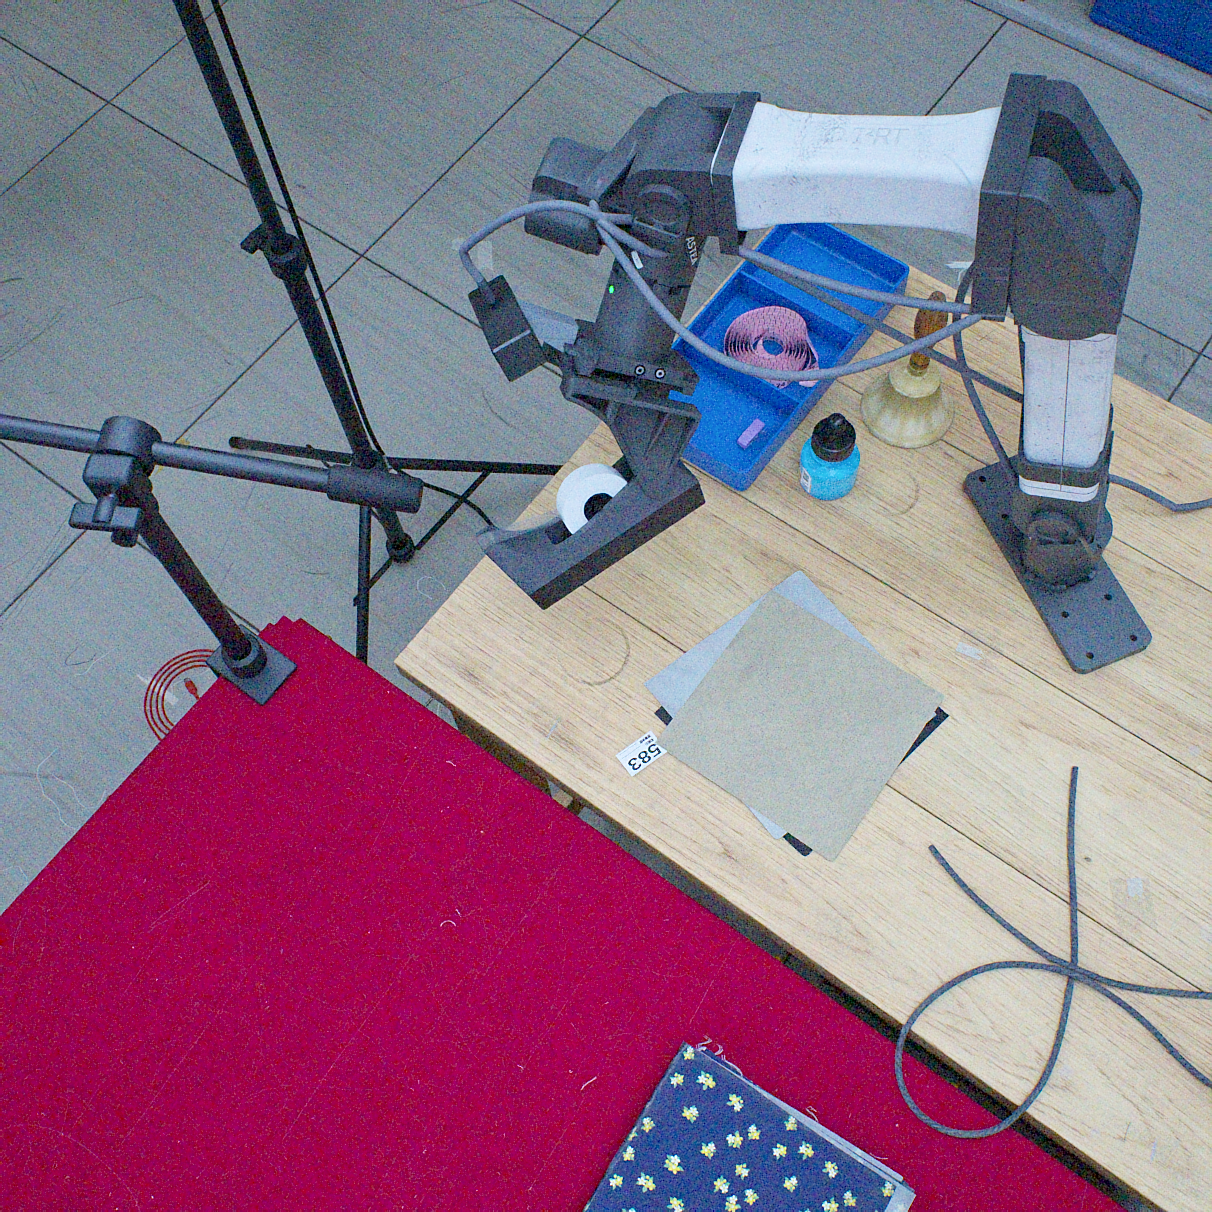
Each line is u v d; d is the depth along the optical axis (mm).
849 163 820
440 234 2326
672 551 1193
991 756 1103
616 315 964
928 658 1141
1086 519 1043
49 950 1063
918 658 1141
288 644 1166
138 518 873
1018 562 1159
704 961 1040
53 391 2220
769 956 1041
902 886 1061
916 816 1084
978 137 798
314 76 2493
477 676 1150
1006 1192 963
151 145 2438
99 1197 986
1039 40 2460
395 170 2390
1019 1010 1018
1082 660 1123
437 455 2140
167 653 2012
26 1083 1022
